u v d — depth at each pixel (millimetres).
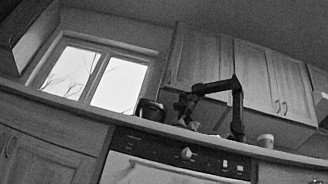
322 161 1045
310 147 1875
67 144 931
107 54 2267
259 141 1157
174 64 1696
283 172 1007
